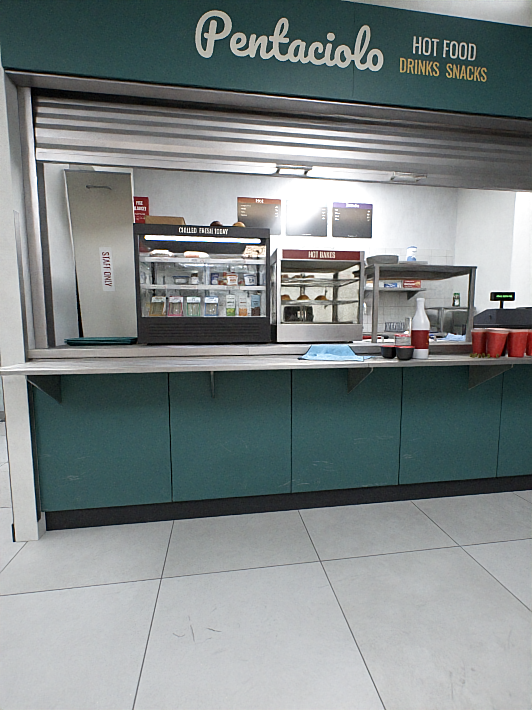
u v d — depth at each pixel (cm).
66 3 135.5
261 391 167.8
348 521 170.2
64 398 154.7
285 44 149.0
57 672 96.8
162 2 140.4
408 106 160.3
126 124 153.7
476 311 379.1
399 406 179.6
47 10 134.8
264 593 124.9
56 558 143.9
